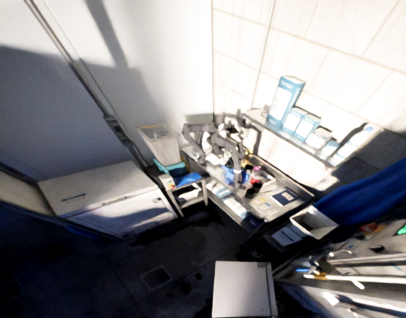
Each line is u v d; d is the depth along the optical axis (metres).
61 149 1.233
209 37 1.112
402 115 0.730
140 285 1.651
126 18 0.863
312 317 0.878
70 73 0.928
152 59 1.058
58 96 0.982
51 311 1.448
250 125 1.409
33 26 0.747
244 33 0.969
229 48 1.096
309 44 0.795
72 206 1.120
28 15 0.719
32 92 0.916
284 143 1.289
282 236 1.479
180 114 1.483
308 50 0.812
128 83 1.100
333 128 0.965
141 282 1.667
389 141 0.821
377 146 0.871
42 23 0.673
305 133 0.975
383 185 0.895
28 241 1.746
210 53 1.195
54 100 0.988
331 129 0.977
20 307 1.436
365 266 0.498
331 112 0.918
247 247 2.034
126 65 1.019
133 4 0.836
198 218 2.178
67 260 1.693
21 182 1.103
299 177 1.413
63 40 0.821
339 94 0.840
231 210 2.049
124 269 1.715
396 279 0.380
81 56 0.895
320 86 0.875
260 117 1.117
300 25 0.773
